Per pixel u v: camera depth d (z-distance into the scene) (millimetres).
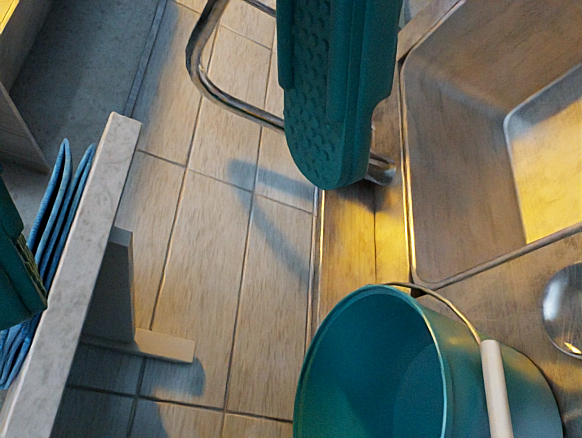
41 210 318
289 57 127
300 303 681
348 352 542
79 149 608
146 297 575
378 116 891
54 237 300
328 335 530
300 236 730
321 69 119
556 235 500
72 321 268
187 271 615
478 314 554
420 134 814
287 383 621
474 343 421
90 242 291
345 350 541
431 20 835
